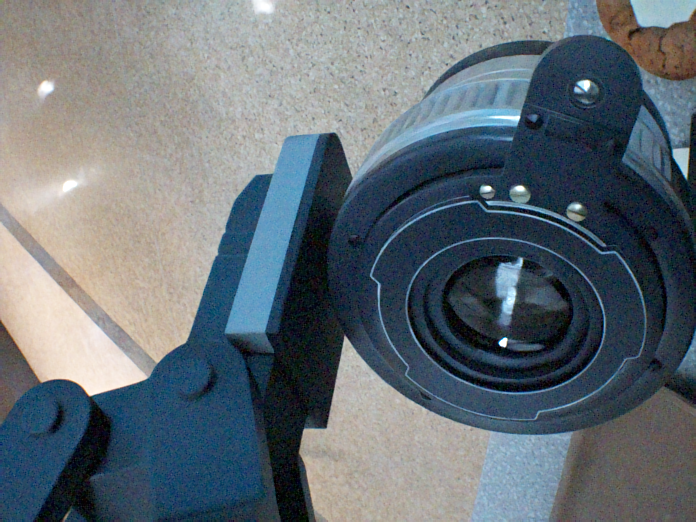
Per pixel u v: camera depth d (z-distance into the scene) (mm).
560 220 90
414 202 95
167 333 4108
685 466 545
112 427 94
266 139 2517
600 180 84
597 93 79
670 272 92
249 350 96
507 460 717
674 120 430
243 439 83
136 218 3655
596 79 79
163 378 90
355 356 2773
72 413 90
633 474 592
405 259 99
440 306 104
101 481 90
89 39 3132
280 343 94
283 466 98
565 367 102
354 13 1945
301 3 2071
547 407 106
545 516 715
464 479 2645
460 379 108
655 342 96
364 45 1977
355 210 100
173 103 2855
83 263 4653
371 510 3330
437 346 106
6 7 3692
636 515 612
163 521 78
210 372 88
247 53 2363
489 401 108
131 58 2933
